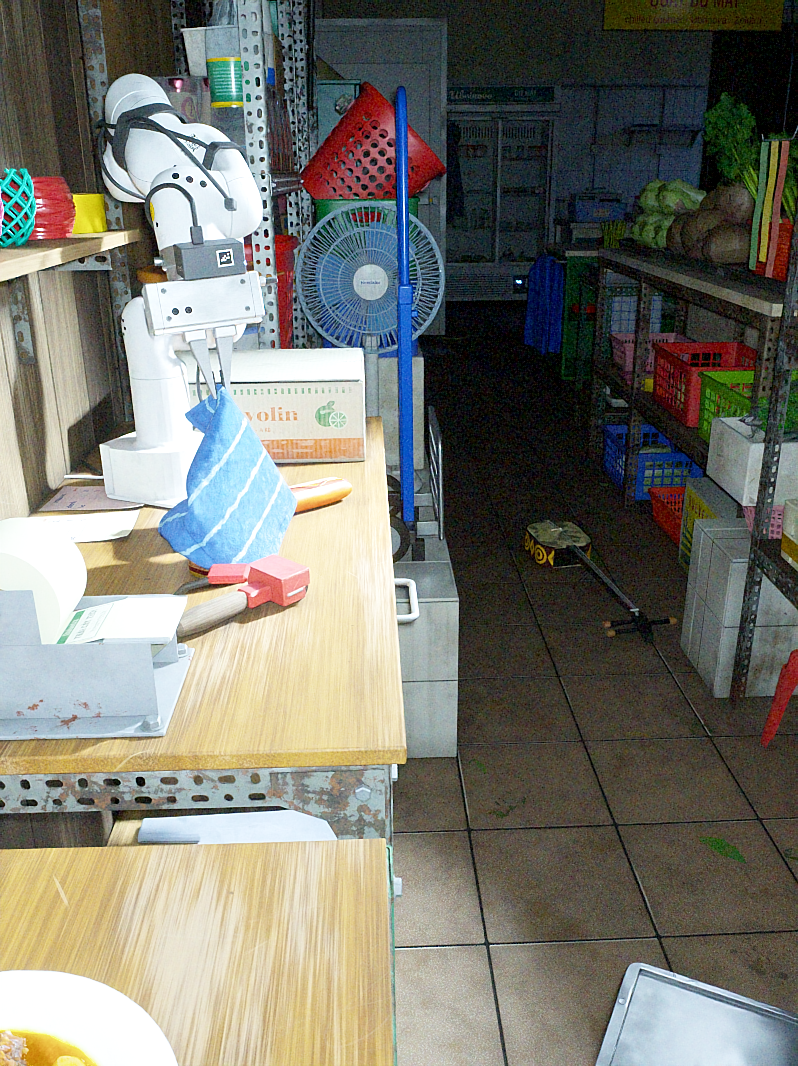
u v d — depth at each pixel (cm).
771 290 247.6
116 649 77.3
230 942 63.0
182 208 100.2
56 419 140.6
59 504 132.4
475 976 152.6
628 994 97.7
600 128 914.6
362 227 234.9
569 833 185.8
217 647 92.1
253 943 62.9
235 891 67.6
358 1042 55.6
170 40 226.6
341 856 71.0
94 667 77.9
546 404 527.7
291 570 100.2
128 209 183.5
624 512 360.1
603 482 395.0
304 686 85.0
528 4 872.4
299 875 69.1
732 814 190.6
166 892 67.5
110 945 62.8
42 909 65.9
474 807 193.7
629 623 263.2
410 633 198.3
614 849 181.2
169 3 226.1
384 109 243.4
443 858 179.4
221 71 159.6
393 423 274.1
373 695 83.4
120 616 81.7
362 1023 56.9
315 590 104.5
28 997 55.5
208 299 104.0
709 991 97.4
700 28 678.7
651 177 933.3
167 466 129.9
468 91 833.0
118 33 177.9
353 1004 58.2
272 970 60.8
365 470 146.4
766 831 185.9
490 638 263.9
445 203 718.2
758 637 226.7
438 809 193.2
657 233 349.6
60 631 81.7
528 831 186.5
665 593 290.9
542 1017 145.0
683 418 303.8
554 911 166.1
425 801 195.8
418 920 164.4
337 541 118.3
